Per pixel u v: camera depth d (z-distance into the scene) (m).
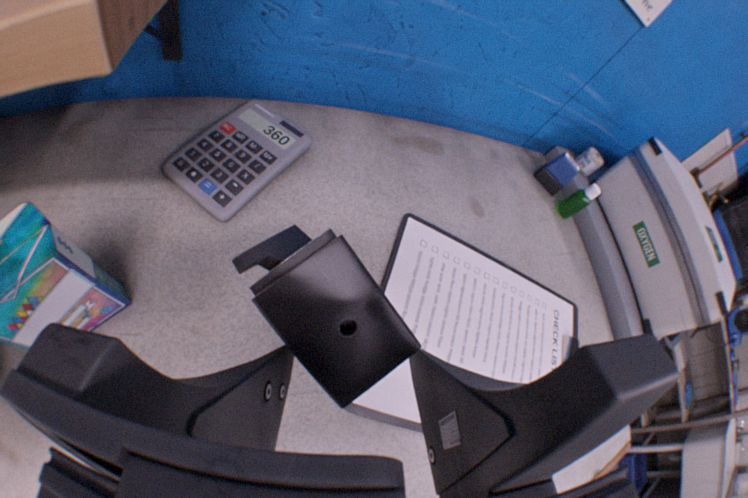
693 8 0.182
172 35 0.228
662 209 0.363
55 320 0.133
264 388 0.094
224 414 0.062
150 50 0.237
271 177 0.294
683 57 0.280
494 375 0.293
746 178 0.824
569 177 0.447
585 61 0.333
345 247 0.118
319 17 0.262
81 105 0.250
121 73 0.246
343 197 0.327
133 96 0.283
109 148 0.248
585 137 0.513
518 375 0.303
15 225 0.084
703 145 0.541
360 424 0.234
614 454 0.308
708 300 0.279
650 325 0.381
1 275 0.081
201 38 0.248
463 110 0.428
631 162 0.414
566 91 0.394
